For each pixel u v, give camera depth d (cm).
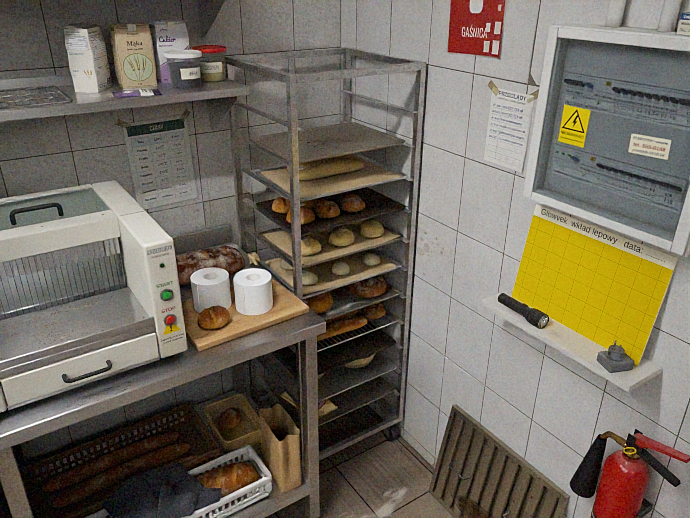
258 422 227.2
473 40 168.1
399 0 190.4
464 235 191.5
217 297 173.2
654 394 147.9
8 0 161.6
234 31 198.8
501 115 166.3
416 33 187.4
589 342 153.1
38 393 138.4
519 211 169.6
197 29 191.8
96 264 177.3
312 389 187.6
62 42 172.2
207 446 221.1
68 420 140.5
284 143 196.1
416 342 229.1
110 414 227.6
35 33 167.8
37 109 149.0
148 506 184.6
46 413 139.3
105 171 192.4
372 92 213.9
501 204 174.7
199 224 218.3
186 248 215.9
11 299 158.7
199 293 172.2
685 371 139.6
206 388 248.9
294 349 209.6
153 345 150.7
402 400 243.2
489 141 172.2
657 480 153.4
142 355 150.0
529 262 167.2
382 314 226.2
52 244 148.6
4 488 141.3
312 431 195.1
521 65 157.0
